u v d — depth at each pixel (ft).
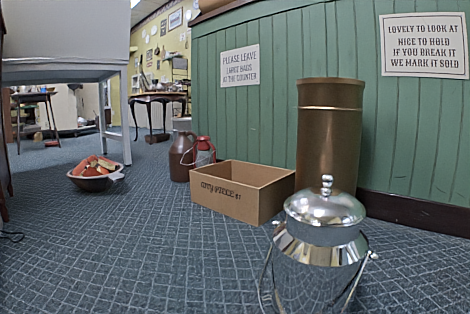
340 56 2.569
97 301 1.312
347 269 1.037
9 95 10.098
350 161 2.064
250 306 1.401
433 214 2.051
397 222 2.353
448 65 1.753
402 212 2.304
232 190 2.690
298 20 2.837
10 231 1.953
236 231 2.441
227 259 1.947
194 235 2.345
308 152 2.175
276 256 1.247
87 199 3.149
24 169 4.732
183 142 4.069
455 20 1.581
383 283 1.477
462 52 1.618
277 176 3.296
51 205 2.813
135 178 4.296
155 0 14.684
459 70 1.682
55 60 3.557
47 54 3.399
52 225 2.267
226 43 3.770
